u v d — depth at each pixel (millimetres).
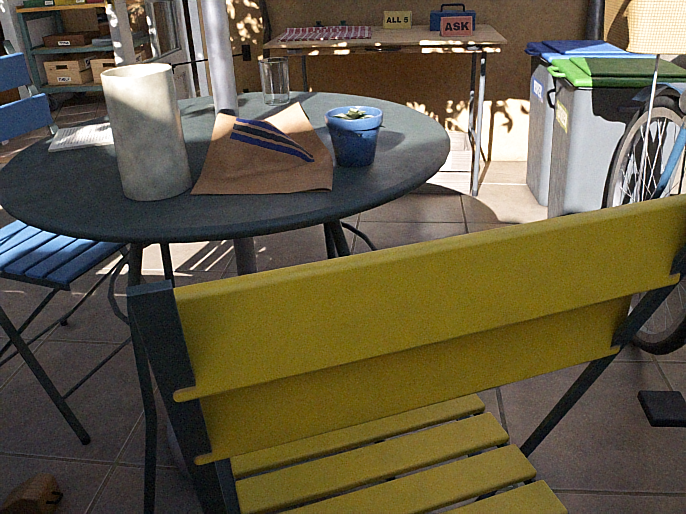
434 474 686
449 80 2891
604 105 1811
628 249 428
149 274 2091
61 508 1189
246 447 453
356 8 2777
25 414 1450
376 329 385
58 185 867
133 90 715
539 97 2395
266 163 878
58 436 1378
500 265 395
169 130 768
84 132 1117
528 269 404
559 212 2106
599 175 1931
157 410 1453
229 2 2825
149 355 320
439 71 2876
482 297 402
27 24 4393
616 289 443
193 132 1100
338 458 714
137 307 285
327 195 785
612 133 1853
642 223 421
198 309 337
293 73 2959
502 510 636
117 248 1285
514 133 2980
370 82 2939
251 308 348
